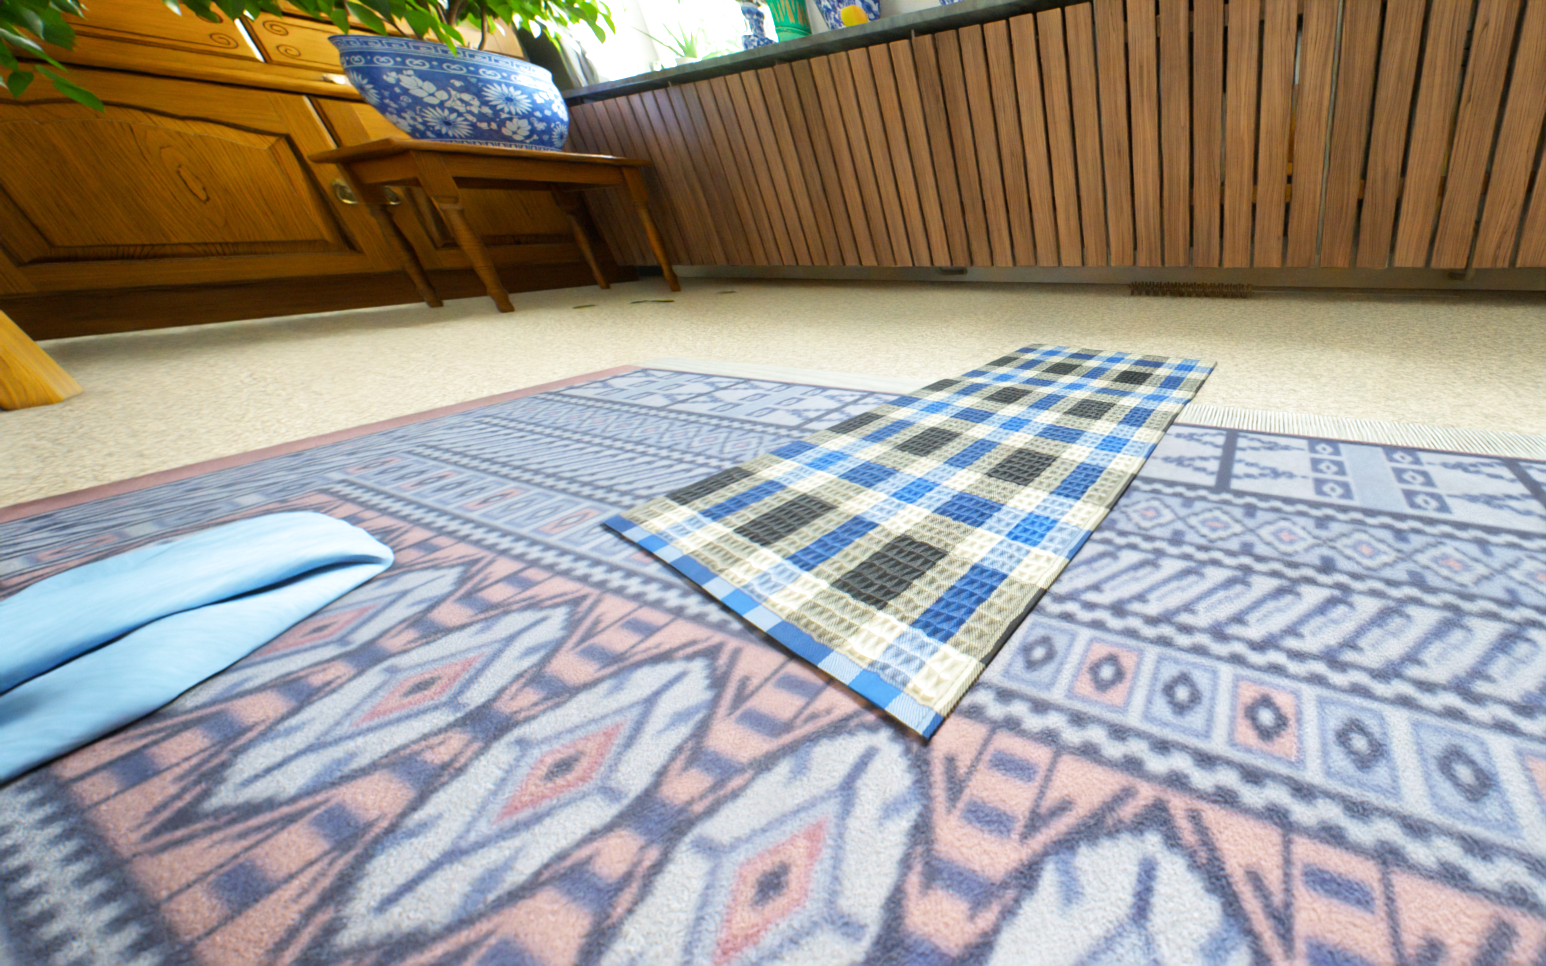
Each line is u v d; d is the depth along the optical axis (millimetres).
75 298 1069
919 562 254
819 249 1426
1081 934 121
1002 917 124
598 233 1864
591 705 184
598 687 192
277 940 125
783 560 258
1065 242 1143
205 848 144
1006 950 119
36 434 498
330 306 1357
